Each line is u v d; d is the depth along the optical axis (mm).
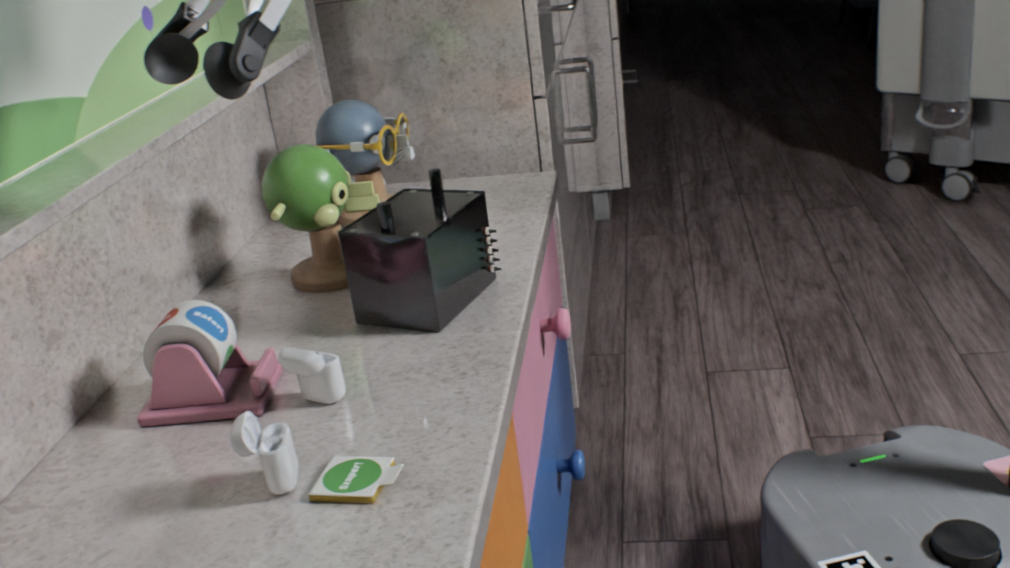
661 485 1579
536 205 1283
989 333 1898
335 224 1120
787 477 1294
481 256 1039
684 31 5060
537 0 1410
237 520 725
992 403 1681
